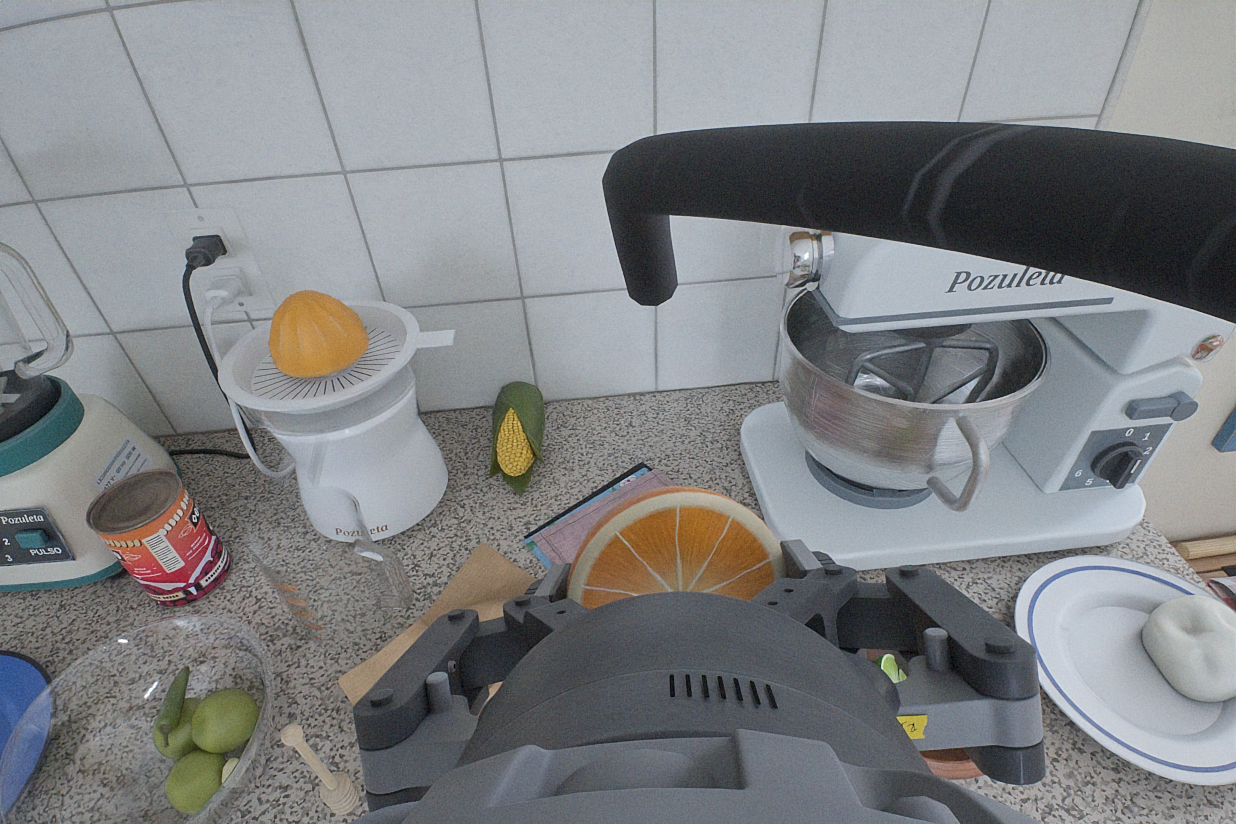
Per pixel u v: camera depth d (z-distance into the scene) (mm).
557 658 92
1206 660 476
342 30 543
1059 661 506
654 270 80
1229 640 473
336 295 697
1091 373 555
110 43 532
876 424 506
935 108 625
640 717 67
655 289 84
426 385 783
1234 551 1089
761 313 757
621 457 730
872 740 72
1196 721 471
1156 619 509
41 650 572
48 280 658
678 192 55
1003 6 572
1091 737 474
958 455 514
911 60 596
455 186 634
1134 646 521
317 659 555
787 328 602
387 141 602
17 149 576
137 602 609
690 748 51
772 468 657
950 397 644
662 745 52
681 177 54
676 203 57
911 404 479
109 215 623
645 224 69
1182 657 483
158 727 459
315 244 660
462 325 734
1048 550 589
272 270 673
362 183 625
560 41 562
